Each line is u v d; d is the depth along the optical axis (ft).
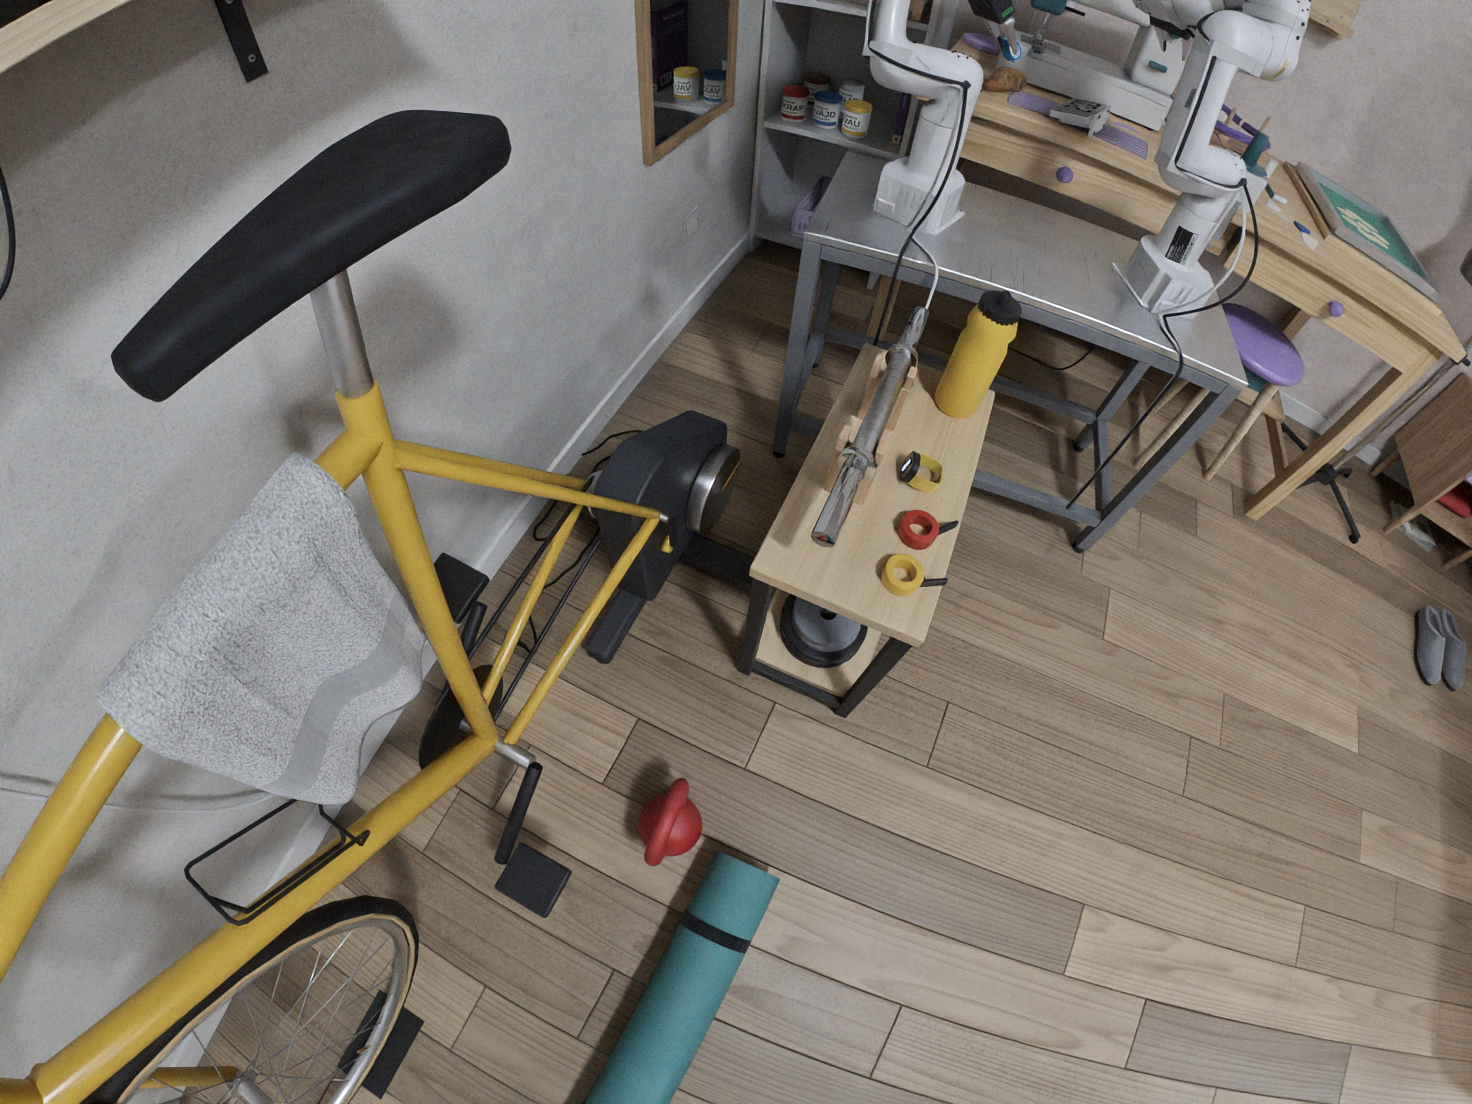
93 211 1.048
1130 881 3.048
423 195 0.939
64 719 1.402
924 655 3.827
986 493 4.511
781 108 4.695
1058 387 5.184
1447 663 3.644
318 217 0.846
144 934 1.843
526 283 3.102
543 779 3.349
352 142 1.010
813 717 3.606
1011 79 3.155
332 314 1.036
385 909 2.077
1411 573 4.286
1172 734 3.536
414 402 2.699
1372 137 2.931
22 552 1.168
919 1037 2.644
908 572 2.487
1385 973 2.471
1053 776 3.414
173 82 1.070
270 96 1.366
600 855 3.145
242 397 1.801
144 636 0.901
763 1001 2.761
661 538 3.356
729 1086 2.510
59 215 0.964
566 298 3.524
